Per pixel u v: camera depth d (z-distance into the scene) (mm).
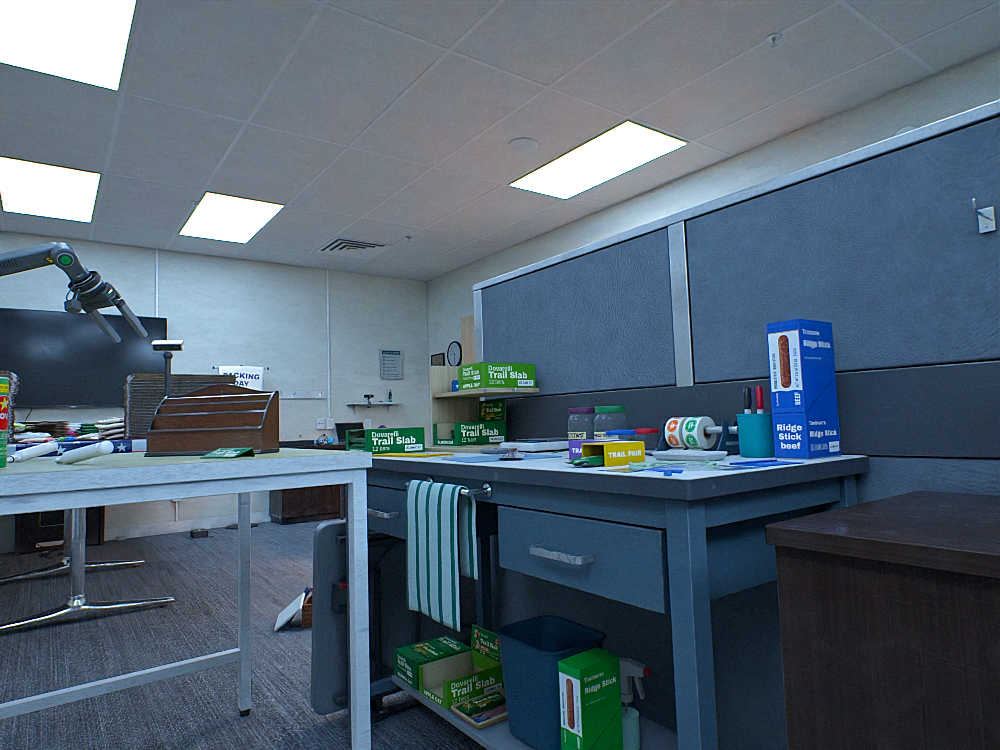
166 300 6011
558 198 4993
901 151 1150
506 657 1506
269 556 4647
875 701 730
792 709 810
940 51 3102
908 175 1140
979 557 635
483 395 2034
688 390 1519
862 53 3096
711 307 1474
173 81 3141
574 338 1856
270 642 2780
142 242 5784
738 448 1331
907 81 3377
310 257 6487
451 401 2127
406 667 1824
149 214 5047
